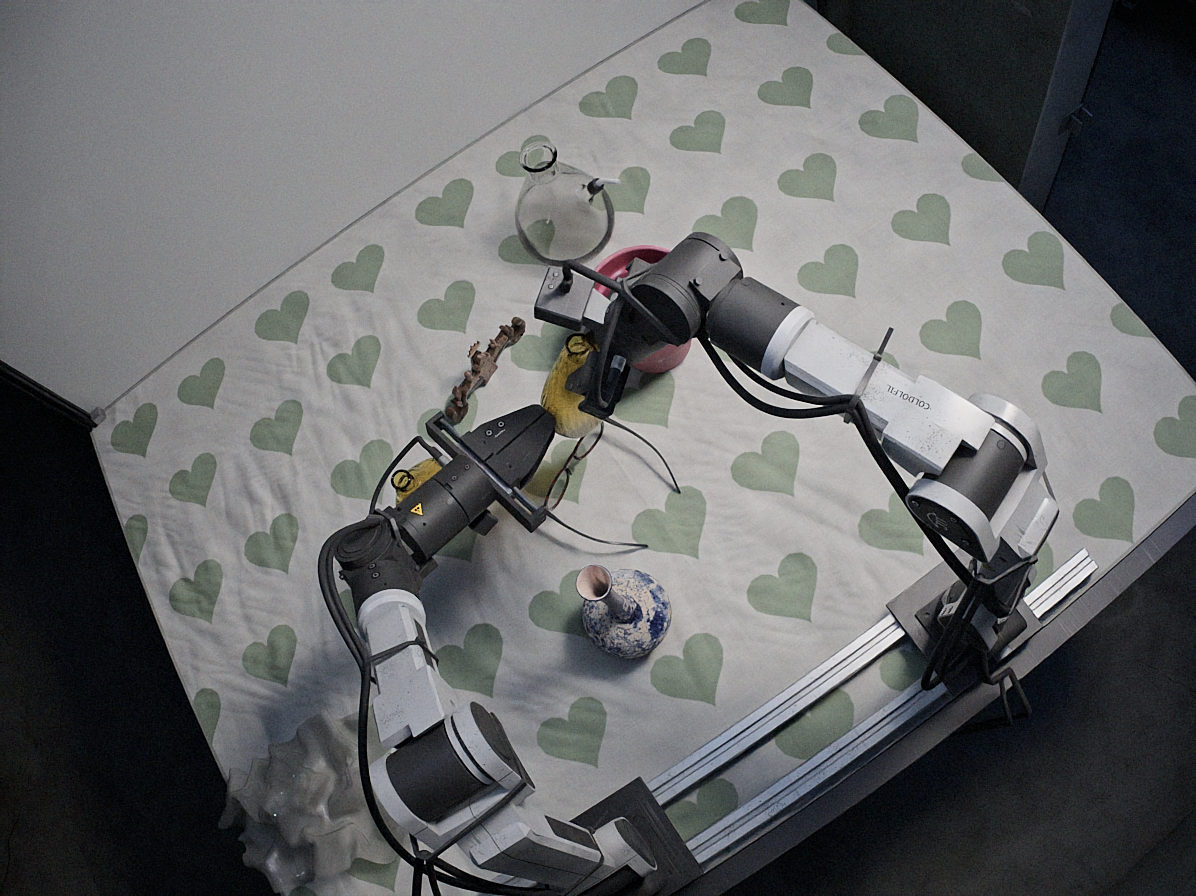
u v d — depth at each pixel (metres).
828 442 1.107
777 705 0.984
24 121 0.900
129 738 2.121
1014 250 1.144
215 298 1.321
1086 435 1.043
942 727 0.968
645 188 1.285
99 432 1.337
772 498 1.097
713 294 0.668
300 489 1.227
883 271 1.170
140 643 2.207
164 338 1.318
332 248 1.360
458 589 1.134
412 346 1.269
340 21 1.067
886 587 1.033
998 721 1.065
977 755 1.747
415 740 0.642
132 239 1.139
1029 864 1.643
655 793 0.980
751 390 1.149
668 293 0.664
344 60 1.120
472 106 1.316
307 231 1.328
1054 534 1.012
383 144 1.278
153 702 2.143
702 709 1.027
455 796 0.623
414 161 1.341
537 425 0.912
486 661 1.096
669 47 1.371
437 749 0.624
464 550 1.150
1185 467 1.001
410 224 1.345
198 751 2.075
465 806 0.644
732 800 0.985
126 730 2.130
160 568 1.230
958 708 0.972
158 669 2.172
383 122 1.245
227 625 1.179
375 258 1.336
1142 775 1.651
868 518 1.065
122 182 1.059
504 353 1.236
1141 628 1.756
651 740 1.026
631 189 1.289
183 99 1.021
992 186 1.182
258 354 1.320
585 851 0.733
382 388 1.255
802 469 1.102
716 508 1.106
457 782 0.619
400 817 0.615
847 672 0.981
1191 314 1.962
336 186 1.291
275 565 1.195
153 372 1.353
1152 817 1.614
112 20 0.877
